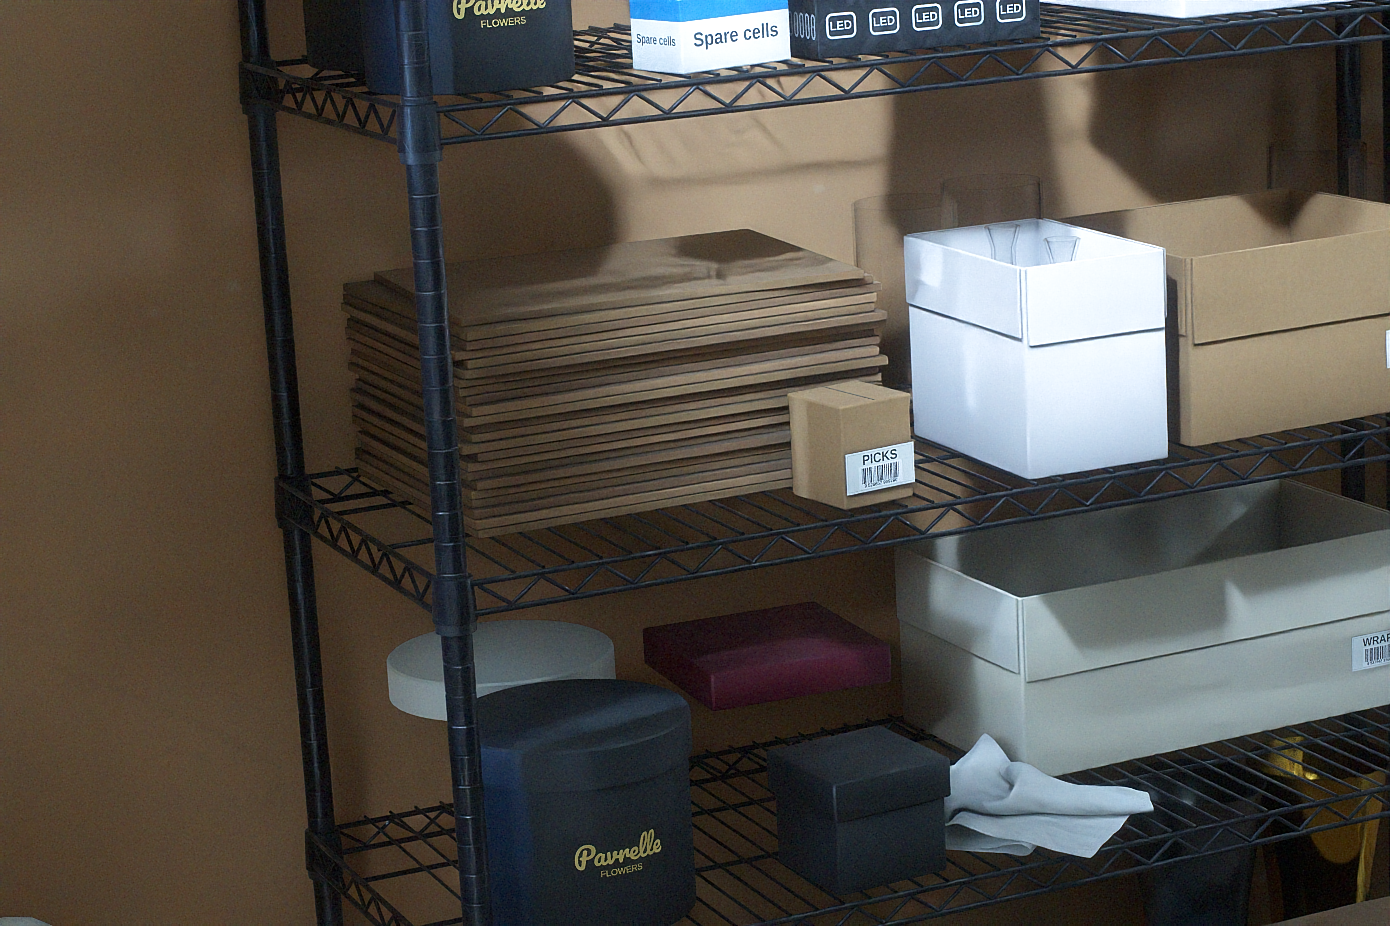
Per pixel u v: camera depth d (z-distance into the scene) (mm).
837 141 3306
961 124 3359
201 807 3162
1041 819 3024
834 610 3404
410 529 3196
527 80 2648
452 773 2719
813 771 2898
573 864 2792
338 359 3134
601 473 2843
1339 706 3298
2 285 2991
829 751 2950
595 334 2812
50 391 3027
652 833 2812
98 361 3040
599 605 3294
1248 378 2988
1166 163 3466
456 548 2670
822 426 2826
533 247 3194
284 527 3060
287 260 3018
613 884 2801
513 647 3074
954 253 2952
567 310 2809
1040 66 3384
